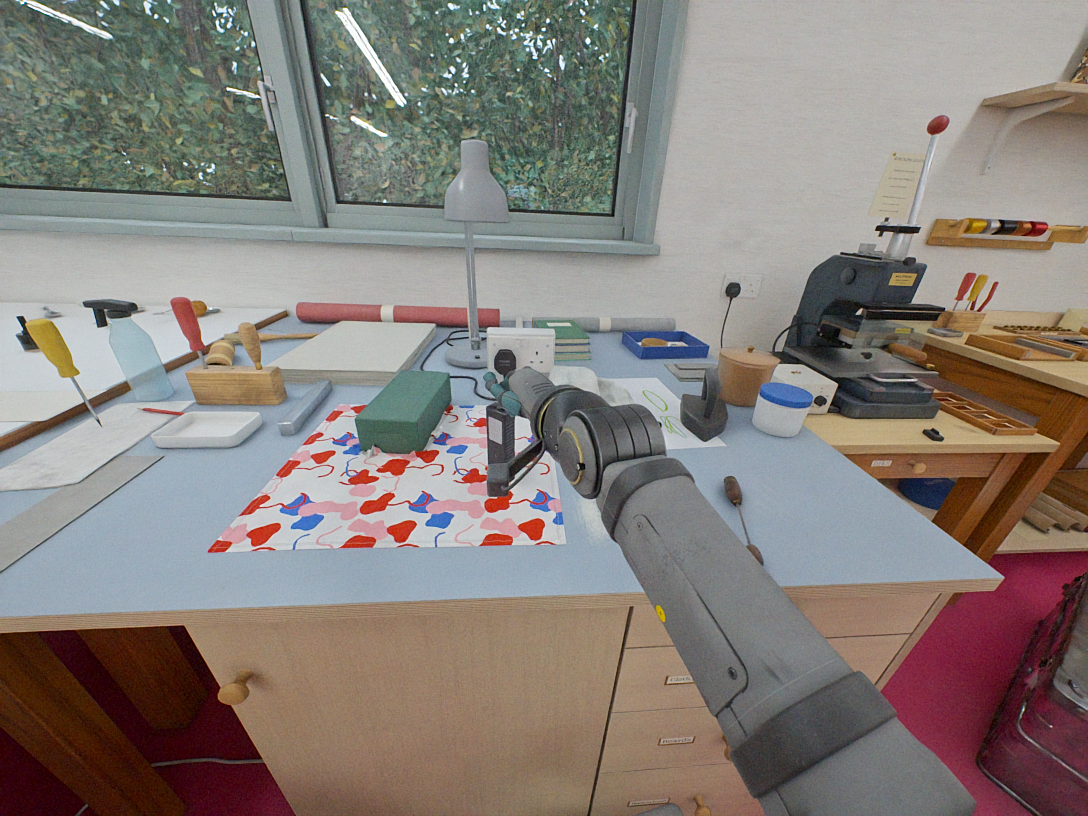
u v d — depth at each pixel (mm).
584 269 1437
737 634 164
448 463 653
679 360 1172
